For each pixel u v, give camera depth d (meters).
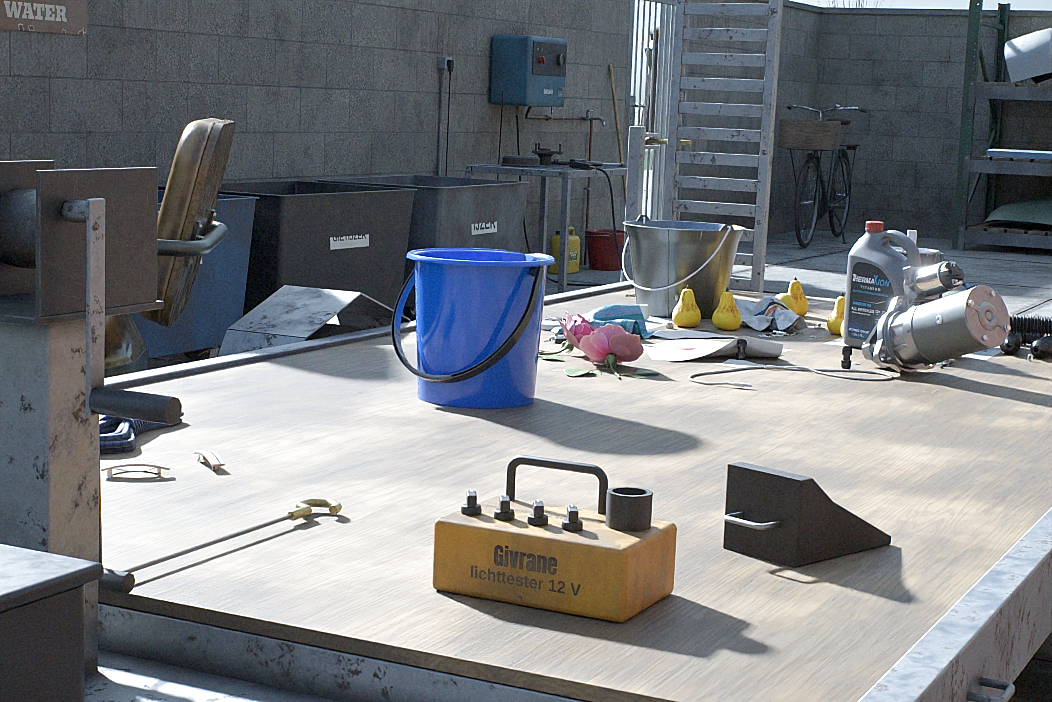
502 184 8.087
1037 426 3.255
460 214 7.774
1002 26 14.840
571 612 1.947
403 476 2.618
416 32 9.496
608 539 1.945
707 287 4.634
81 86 7.182
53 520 1.830
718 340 4.260
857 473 2.771
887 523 2.443
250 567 2.092
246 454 2.729
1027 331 4.208
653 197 13.173
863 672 1.793
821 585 2.113
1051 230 14.165
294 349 3.773
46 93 7.004
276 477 2.578
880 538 2.303
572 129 11.348
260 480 2.554
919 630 1.946
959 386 3.694
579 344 3.895
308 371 3.549
